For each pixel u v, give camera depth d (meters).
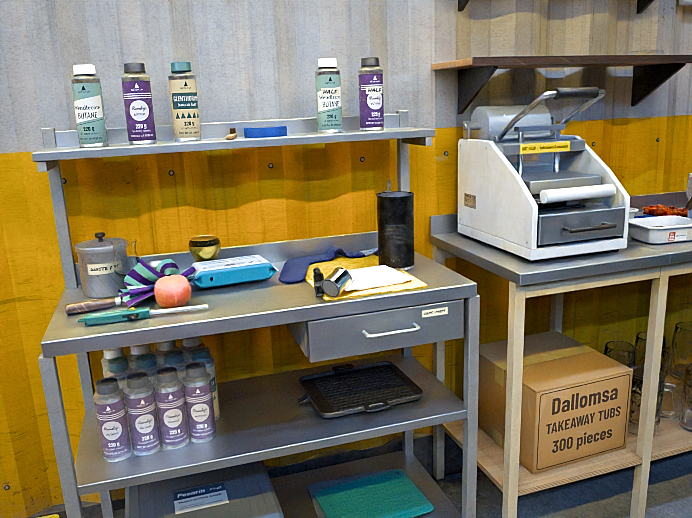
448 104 1.901
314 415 1.633
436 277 1.600
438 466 2.135
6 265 1.654
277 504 1.643
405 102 1.896
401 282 1.542
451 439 2.188
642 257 1.597
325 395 1.713
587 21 1.987
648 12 2.063
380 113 1.665
